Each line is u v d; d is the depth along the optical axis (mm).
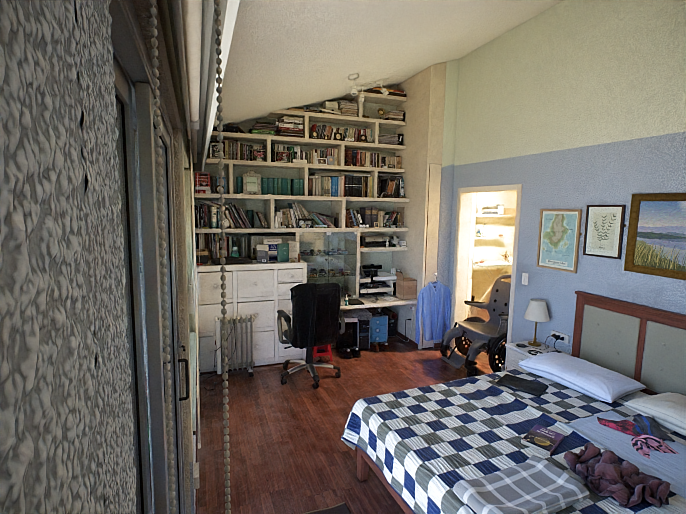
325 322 4019
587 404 2621
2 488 115
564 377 2829
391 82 5189
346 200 5013
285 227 4799
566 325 3554
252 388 4013
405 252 5464
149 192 1067
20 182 130
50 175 159
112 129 286
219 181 267
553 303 3676
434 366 4643
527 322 3975
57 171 165
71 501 170
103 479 227
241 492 2559
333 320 4060
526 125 3921
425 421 2378
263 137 4730
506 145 4178
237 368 4270
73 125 192
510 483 1794
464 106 4810
